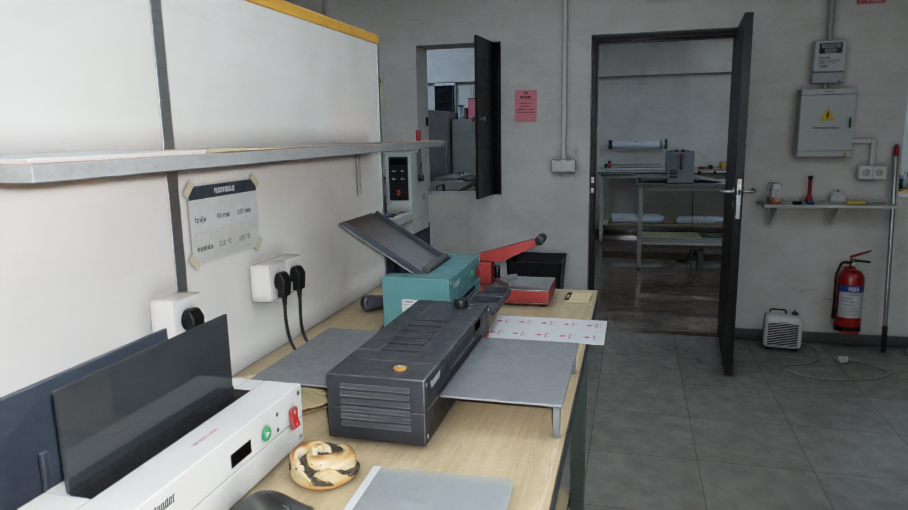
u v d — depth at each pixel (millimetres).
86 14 1031
